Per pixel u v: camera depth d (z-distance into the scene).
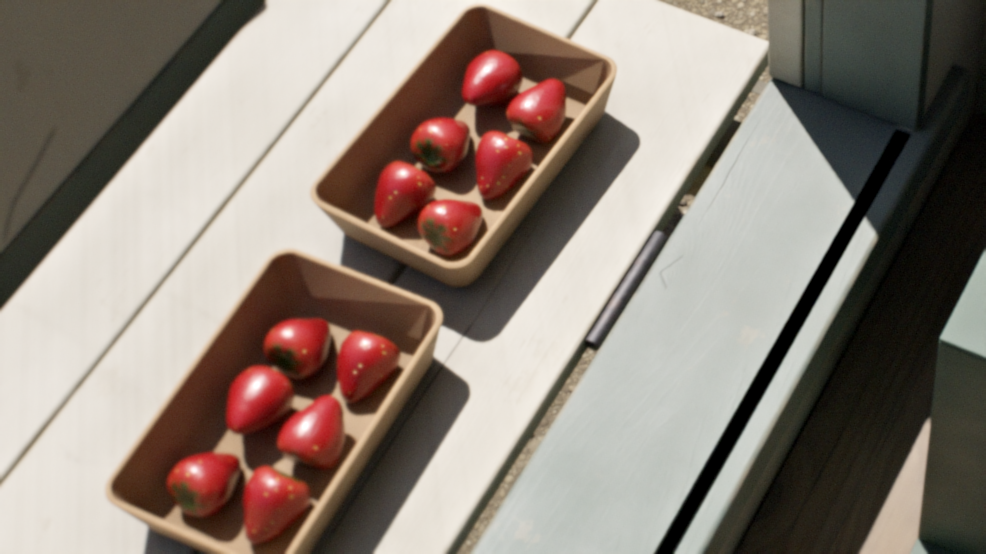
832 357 1.137
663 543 0.972
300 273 1.035
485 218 1.082
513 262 1.069
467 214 1.056
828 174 1.107
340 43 1.162
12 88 0.375
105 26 0.394
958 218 1.213
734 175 1.106
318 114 1.130
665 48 1.160
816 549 1.080
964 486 1.010
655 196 1.096
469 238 1.055
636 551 0.969
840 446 1.118
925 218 1.213
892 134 1.124
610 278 1.063
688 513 0.981
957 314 0.920
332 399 0.987
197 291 1.057
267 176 1.103
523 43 1.130
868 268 1.084
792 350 1.038
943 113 1.134
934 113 1.133
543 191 1.087
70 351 1.035
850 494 1.100
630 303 1.056
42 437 1.005
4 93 0.373
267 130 1.123
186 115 1.129
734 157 1.114
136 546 0.968
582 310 1.051
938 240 1.203
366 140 1.078
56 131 0.392
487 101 1.108
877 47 1.081
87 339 1.040
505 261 1.070
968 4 1.135
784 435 1.094
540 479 0.992
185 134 1.121
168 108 0.423
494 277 1.063
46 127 0.388
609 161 1.110
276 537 0.963
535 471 0.995
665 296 1.058
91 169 0.405
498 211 1.085
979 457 0.980
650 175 1.104
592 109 1.090
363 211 1.084
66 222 0.404
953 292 1.180
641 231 1.082
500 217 1.039
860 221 1.088
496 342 1.039
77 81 0.392
